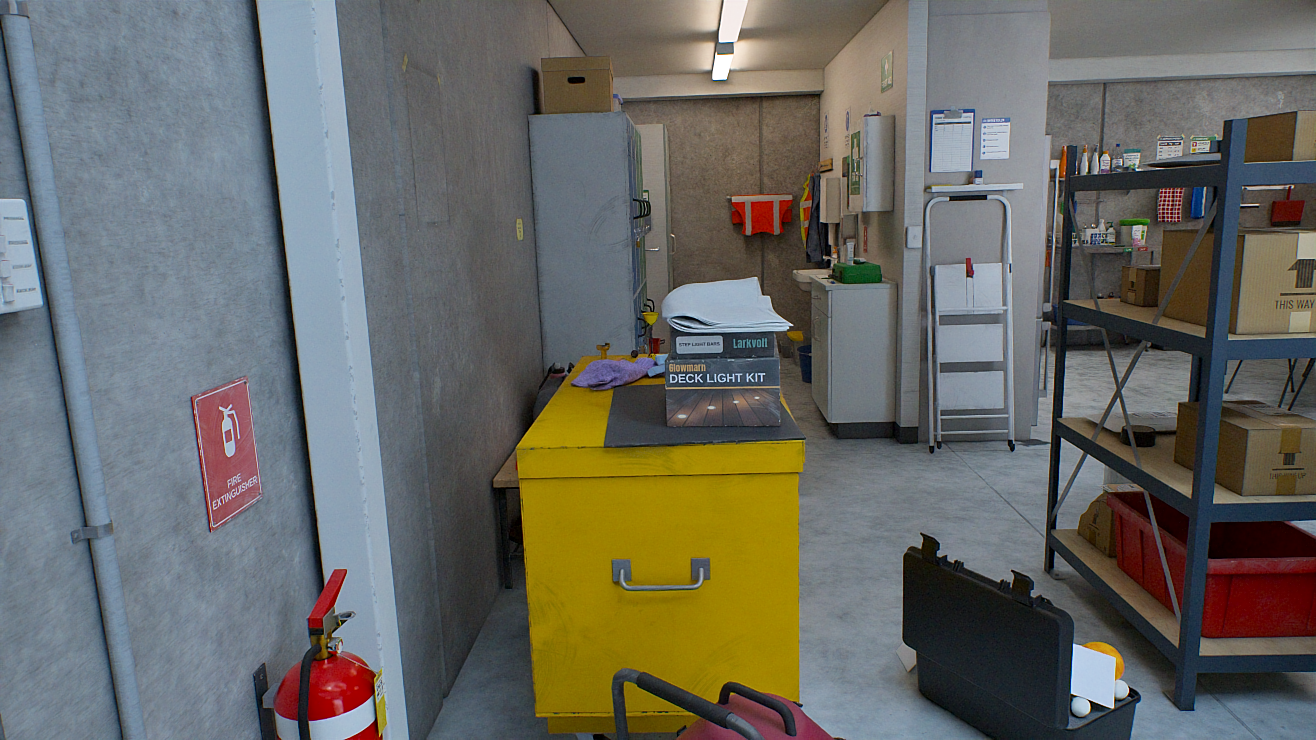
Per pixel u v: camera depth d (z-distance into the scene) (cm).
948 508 381.8
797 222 767.3
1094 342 778.8
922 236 462.7
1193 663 225.0
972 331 459.6
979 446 474.6
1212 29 604.0
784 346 760.9
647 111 753.4
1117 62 709.8
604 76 396.8
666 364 186.9
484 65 311.9
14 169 93.9
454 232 266.7
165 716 117.5
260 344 145.9
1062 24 567.4
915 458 456.8
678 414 188.8
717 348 187.4
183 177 125.1
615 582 184.8
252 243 144.2
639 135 491.5
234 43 140.2
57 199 96.7
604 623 186.7
